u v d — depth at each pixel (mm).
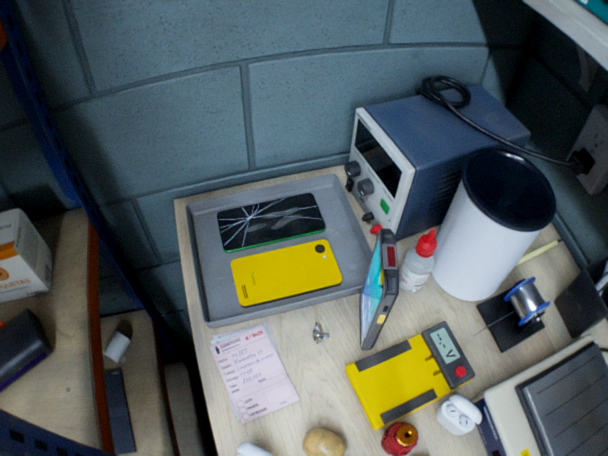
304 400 468
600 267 500
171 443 703
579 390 380
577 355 417
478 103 564
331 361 498
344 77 559
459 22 520
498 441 380
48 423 389
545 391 385
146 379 780
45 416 393
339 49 524
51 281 508
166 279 826
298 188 653
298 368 492
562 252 598
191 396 1102
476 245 460
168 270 804
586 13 311
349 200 653
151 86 482
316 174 685
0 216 438
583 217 557
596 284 472
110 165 559
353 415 457
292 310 540
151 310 866
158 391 767
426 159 484
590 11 313
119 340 789
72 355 447
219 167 631
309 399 469
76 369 436
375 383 467
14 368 399
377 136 512
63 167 481
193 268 574
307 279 552
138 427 716
